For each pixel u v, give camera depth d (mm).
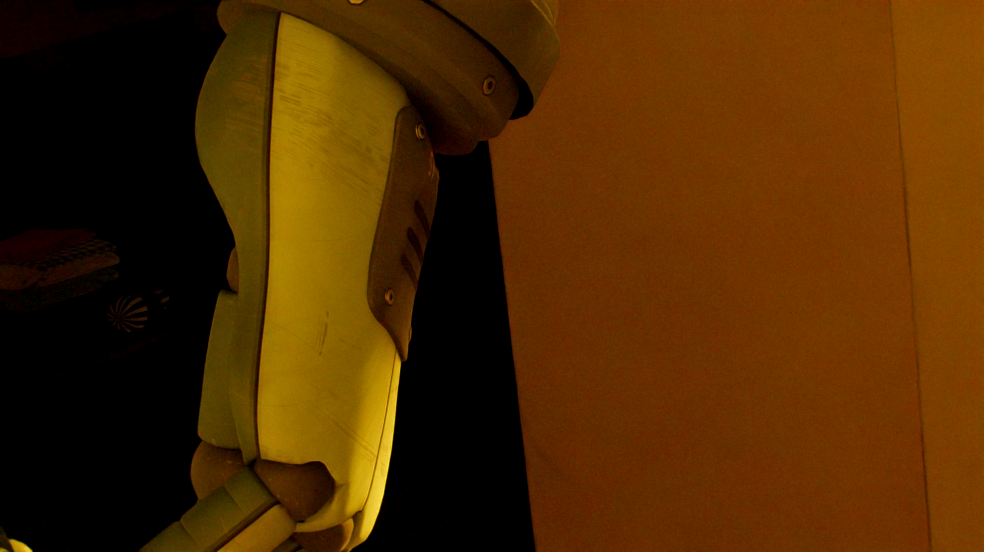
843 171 2029
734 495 2190
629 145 2167
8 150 4262
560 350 2280
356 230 464
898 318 2030
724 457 2187
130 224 5227
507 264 2295
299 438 450
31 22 3567
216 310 500
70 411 4043
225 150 465
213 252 4239
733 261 2125
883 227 2017
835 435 2102
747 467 2173
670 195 2151
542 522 2350
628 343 2225
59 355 3716
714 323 2156
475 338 4176
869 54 1984
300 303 457
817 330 2086
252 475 454
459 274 4572
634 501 2268
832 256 2057
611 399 2255
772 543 2176
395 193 470
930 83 1954
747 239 2110
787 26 2028
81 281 4069
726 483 2193
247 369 453
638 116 2152
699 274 2153
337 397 455
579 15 2166
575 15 2169
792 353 2109
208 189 4211
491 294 4421
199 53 4491
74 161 5931
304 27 469
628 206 2185
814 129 2037
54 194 5610
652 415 2228
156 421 3942
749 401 2153
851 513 2112
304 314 456
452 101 475
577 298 2251
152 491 3628
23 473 3770
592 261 2228
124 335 3776
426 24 467
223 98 468
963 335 1993
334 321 458
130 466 3746
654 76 2130
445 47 468
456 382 3959
